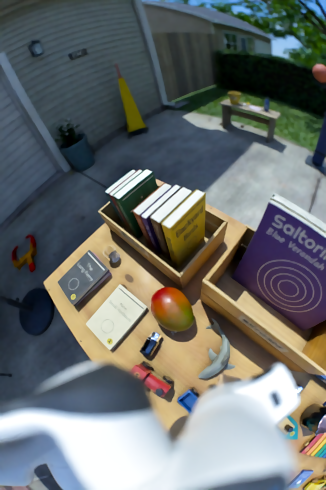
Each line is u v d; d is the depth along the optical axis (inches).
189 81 132.55
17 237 84.87
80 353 47.92
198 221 20.43
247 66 107.24
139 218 20.89
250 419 2.87
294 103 104.57
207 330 19.66
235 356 17.21
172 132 102.05
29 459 4.26
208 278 15.46
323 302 11.87
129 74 89.37
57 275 28.78
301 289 13.66
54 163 102.44
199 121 104.86
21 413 3.01
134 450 2.85
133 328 21.79
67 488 3.61
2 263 77.86
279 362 15.16
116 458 2.54
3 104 58.39
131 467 2.37
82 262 26.96
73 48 56.19
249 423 2.68
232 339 18.34
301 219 10.78
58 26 39.81
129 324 21.41
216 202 65.56
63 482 4.01
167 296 19.25
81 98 82.02
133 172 24.77
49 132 82.79
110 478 1.99
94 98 87.24
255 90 125.98
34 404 3.36
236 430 2.50
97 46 62.95
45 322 53.50
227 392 5.43
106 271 25.81
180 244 20.25
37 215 89.47
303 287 13.36
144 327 21.57
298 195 58.42
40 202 95.67
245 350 17.23
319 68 26.27
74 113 85.92
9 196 92.78
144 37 71.72
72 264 29.21
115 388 4.17
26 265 72.14
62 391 3.77
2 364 48.89
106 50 68.02
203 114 111.22
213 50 118.42
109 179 88.43
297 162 67.86
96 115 96.15
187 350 18.98
